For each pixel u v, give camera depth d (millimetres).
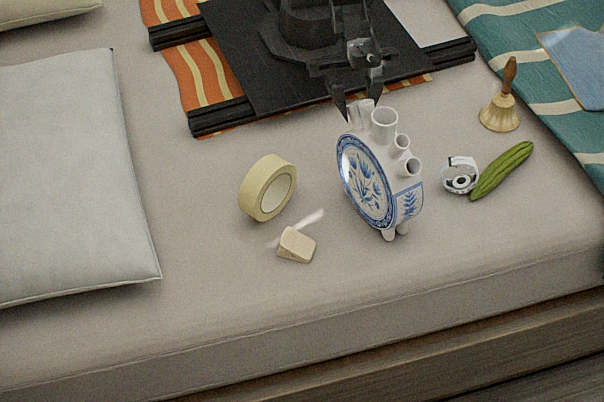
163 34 1926
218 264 1581
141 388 1567
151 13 2036
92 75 1735
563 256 1648
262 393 1650
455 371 1782
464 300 1661
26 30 2006
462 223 1643
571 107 1838
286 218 1649
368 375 1687
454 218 1650
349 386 1697
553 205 1671
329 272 1571
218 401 1638
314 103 1837
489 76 1905
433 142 1776
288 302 1539
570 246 1643
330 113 1828
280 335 1566
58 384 1488
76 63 1757
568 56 1943
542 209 1665
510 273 1640
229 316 1520
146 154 1751
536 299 1739
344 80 1821
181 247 1605
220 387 1671
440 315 1675
